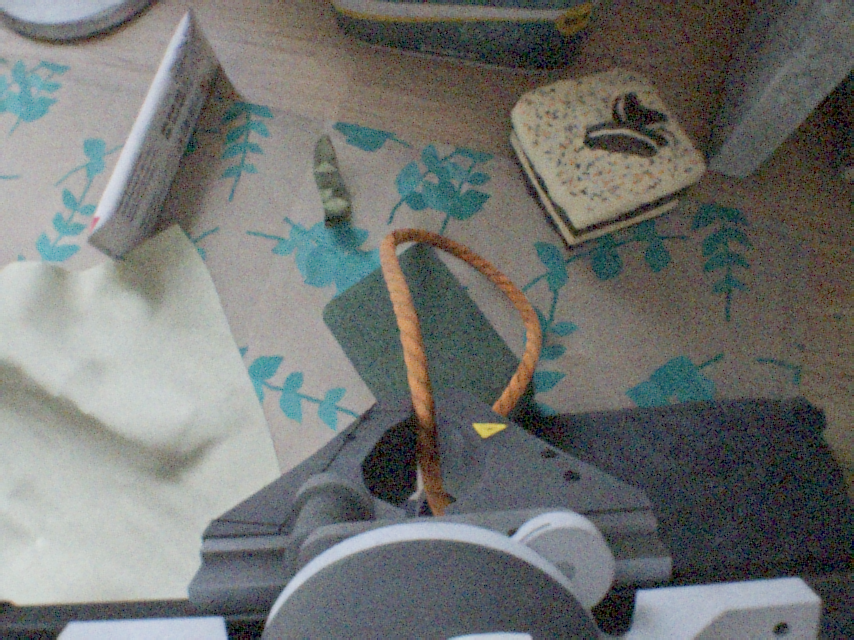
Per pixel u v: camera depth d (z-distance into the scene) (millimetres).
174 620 98
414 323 188
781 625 92
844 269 294
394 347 261
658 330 290
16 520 279
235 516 117
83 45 361
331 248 312
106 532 276
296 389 292
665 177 265
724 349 286
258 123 336
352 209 317
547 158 272
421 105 335
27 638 100
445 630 62
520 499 115
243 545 108
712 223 304
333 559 80
